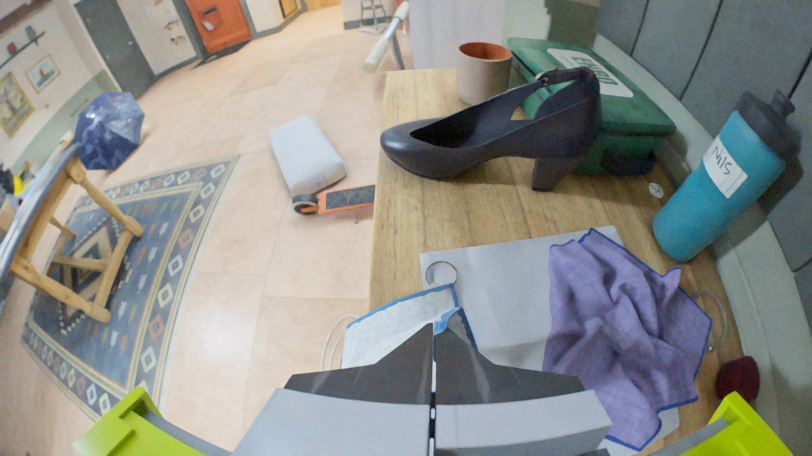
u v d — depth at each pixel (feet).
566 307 0.639
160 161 6.146
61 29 4.984
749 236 0.478
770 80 0.261
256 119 6.401
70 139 7.187
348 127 5.613
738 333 0.471
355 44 8.802
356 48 8.513
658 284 0.656
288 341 3.207
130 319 3.397
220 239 4.250
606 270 0.653
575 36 1.282
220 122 6.702
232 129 6.321
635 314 0.537
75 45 6.334
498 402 0.172
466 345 0.282
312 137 4.808
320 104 6.350
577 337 0.600
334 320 3.340
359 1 9.188
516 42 1.123
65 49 5.795
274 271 3.812
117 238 4.595
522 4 1.506
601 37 1.214
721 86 0.486
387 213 0.927
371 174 4.728
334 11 13.256
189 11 10.164
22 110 4.200
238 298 3.594
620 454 0.414
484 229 0.857
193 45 11.563
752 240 0.463
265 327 3.327
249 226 4.345
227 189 4.953
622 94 0.819
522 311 0.693
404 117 1.237
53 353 2.785
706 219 0.518
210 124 6.763
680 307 0.596
